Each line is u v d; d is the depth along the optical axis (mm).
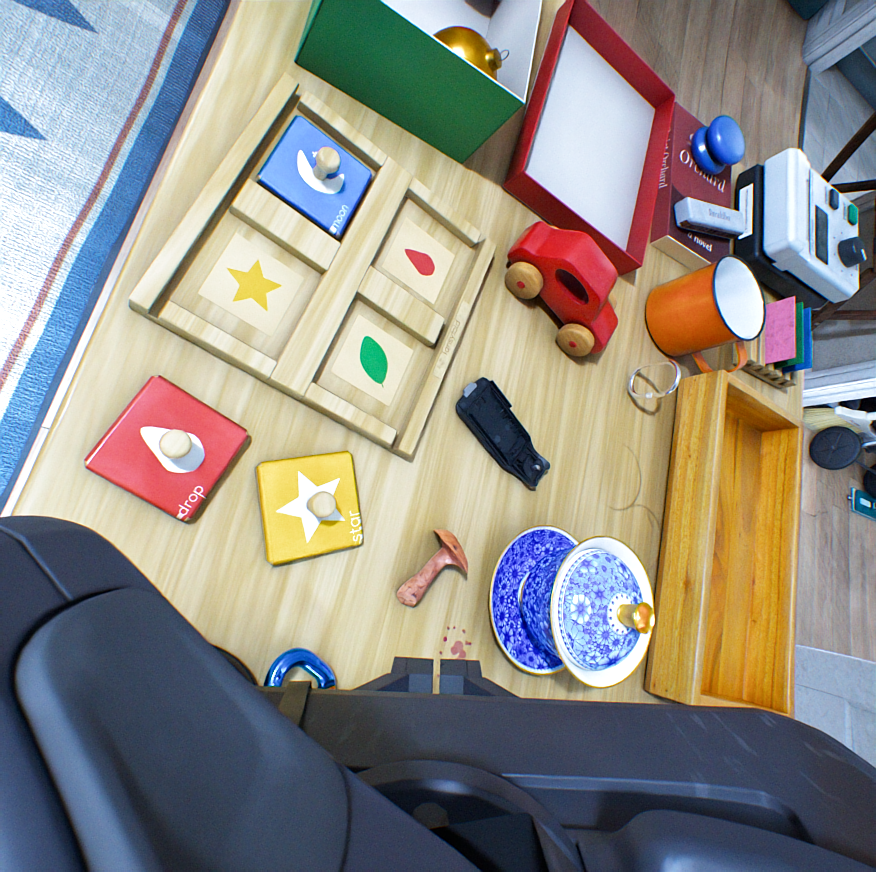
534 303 494
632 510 521
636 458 534
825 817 112
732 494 587
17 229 925
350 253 388
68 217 965
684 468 536
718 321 509
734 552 574
